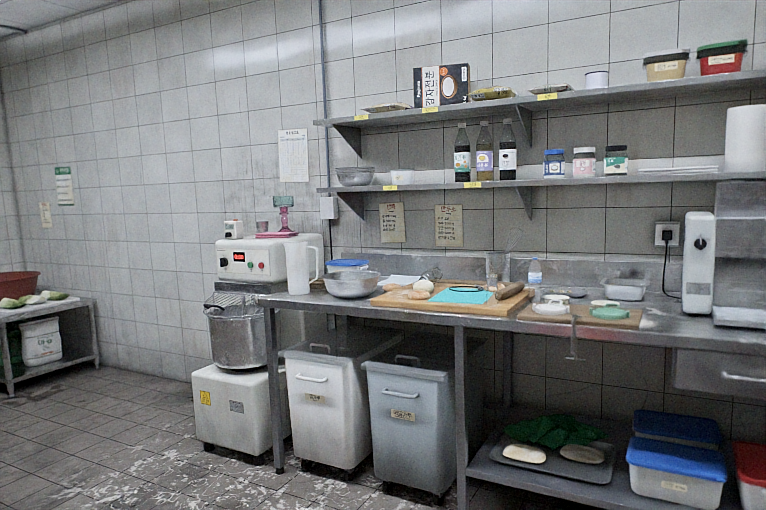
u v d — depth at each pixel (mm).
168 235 3643
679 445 1872
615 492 1825
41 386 3787
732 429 2181
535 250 2463
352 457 2348
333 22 2802
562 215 2383
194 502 2289
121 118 3706
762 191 1692
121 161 3770
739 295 1775
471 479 2393
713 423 2027
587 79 2105
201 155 3390
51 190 4223
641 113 2179
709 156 2087
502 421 2403
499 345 2611
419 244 2743
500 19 2393
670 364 2258
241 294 2679
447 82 2364
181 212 3551
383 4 2653
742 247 1701
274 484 2408
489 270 2433
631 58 2168
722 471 1696
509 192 2483
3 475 2571
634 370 2330
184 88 3380
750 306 1755
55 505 2303
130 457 2706
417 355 2662
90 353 4104
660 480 1752
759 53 1968
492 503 2207
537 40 2331
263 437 2564
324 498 2285
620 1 2159
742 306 1765
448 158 2603
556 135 2348
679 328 1653
